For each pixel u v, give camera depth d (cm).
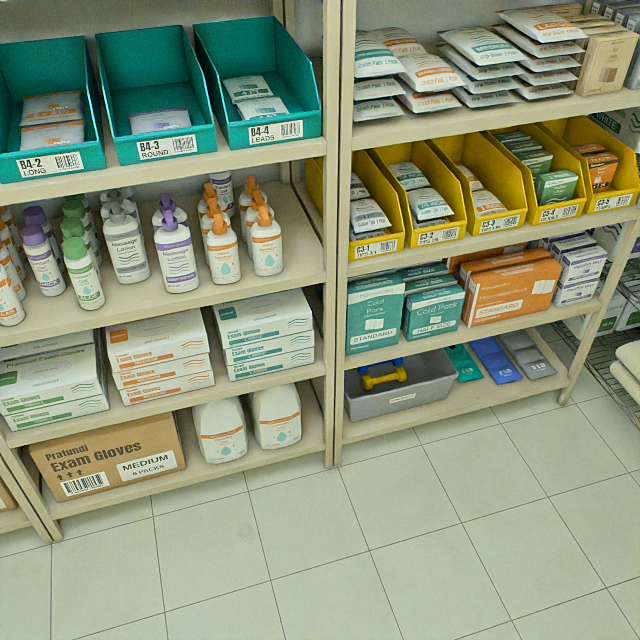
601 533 189.5
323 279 150.4
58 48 134.5
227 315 159.6
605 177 170.2
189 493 200.4
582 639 167.4
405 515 194.3
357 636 168.3
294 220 165.2
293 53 133.1
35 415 155.4
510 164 161.4
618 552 185.1
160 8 143.6
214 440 183.4
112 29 143.5
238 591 177.4
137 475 185.0
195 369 161.3
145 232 161.6
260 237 140.0
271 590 177.5
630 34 134.2
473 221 156.8
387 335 174.9
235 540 188.6
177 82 146.9
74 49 135.6
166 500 198.6
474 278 173.8
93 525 192.5
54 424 158.8
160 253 135.7
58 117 128.9
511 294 179.2
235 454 191.0
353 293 160.3
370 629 169.6
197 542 188.2
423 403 207.4
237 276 145.3
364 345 174.9
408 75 130.9
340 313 159.6
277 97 134.8
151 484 186.9
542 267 177.2
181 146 120.0
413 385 196.4
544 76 136.3
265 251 142.8
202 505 197.3
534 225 162.6
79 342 162.0
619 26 137.9
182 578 180.2
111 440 171.2
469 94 135.9
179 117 128.1
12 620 171.9
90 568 182.5
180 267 138.7
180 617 172.2
